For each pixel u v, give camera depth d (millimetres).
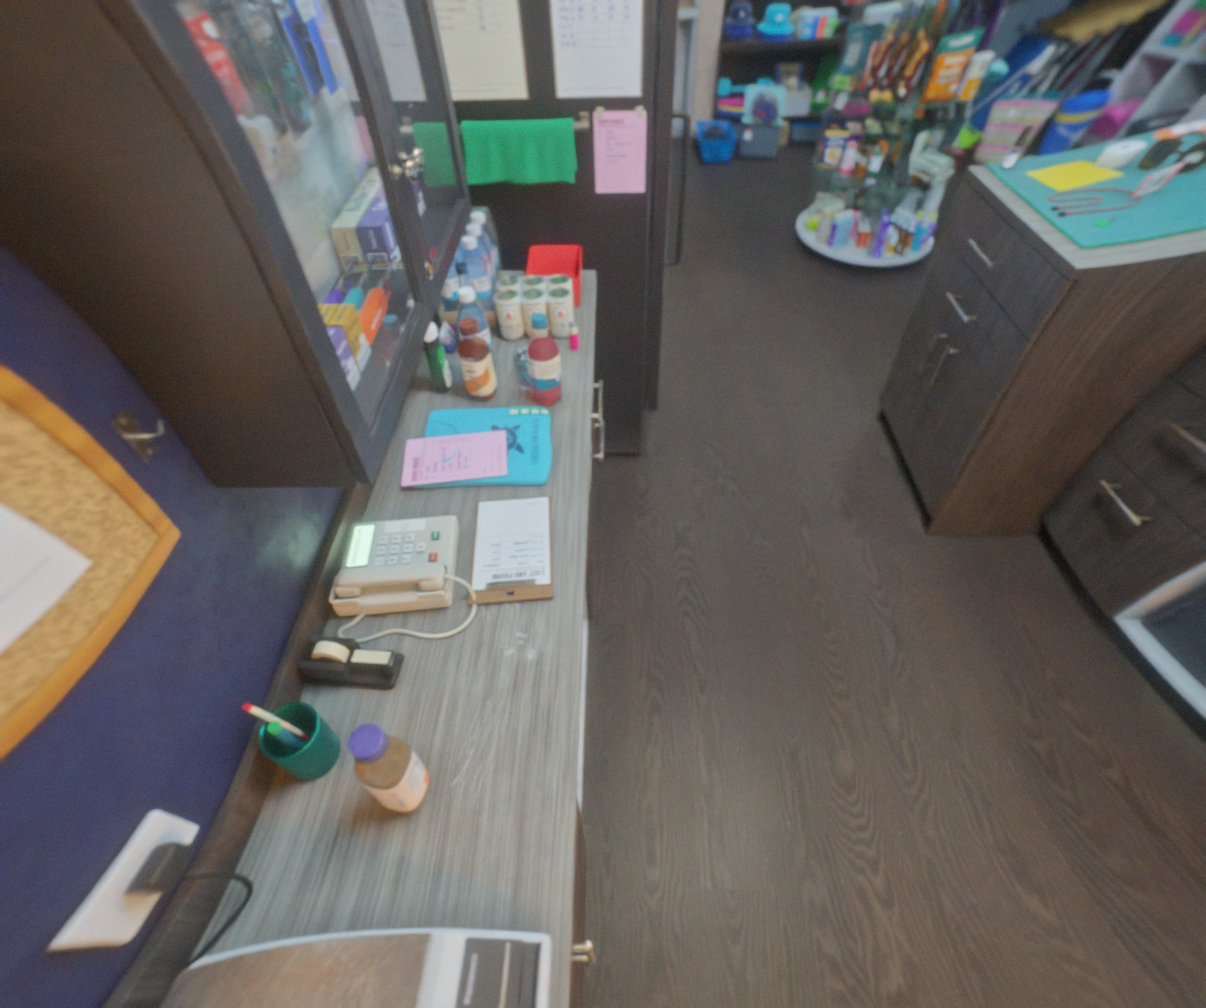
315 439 747
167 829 726
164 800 733
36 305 596
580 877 1285
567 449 1371
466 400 1492
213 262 578
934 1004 1446
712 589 2174
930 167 3279
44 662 582
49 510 578
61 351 608
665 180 1789
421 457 1330
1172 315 1640
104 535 626
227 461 776
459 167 1263
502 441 1360
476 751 932
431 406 1479
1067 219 1683
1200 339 1697
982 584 2168
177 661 739
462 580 1091
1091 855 1636
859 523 2364
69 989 690
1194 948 1566
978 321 1923
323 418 722
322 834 857
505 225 1890
